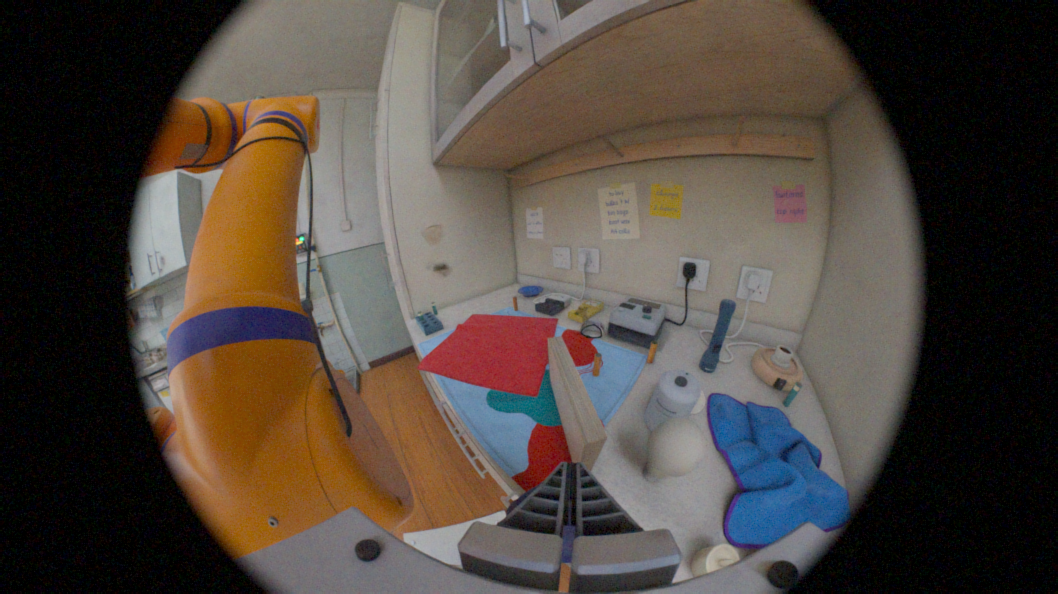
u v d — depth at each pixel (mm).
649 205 446
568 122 396
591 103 304
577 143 534
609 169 495
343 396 104
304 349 94
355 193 1203
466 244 755
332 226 1125
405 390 1285
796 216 166
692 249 391
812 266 154
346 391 118
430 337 515
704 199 332
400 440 853
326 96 708
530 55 190
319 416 63
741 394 189
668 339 393
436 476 675
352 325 1362
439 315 662
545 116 367
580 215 622
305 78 434
